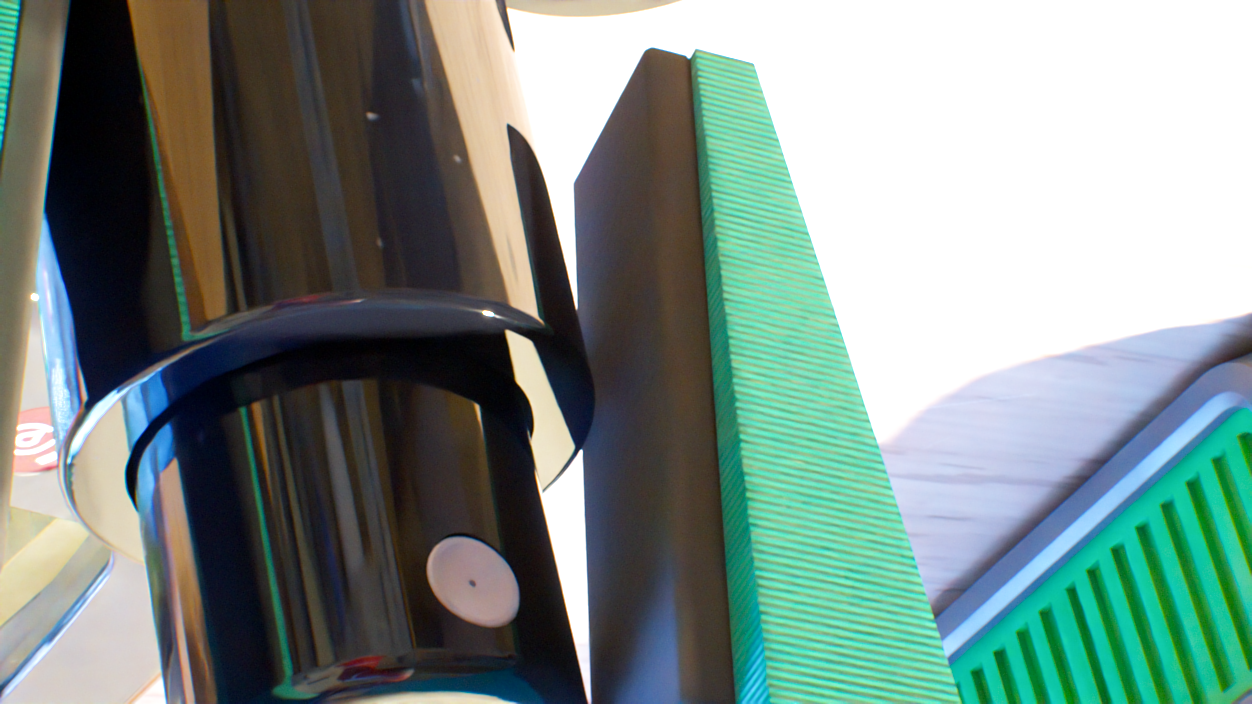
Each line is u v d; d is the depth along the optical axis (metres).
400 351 0.112
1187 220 0.295
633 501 0.115
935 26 0.261
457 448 0.111
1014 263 0.295
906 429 0.318
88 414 0.112
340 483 0.109
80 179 0.116
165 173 0.113
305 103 0.114
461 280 0.112
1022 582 0.337
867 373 0.306
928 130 0.274
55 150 0.118
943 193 0.282
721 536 0.111
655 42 0.255
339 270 0.110
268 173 0.112
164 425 0.113
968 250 0.291
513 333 0.113
